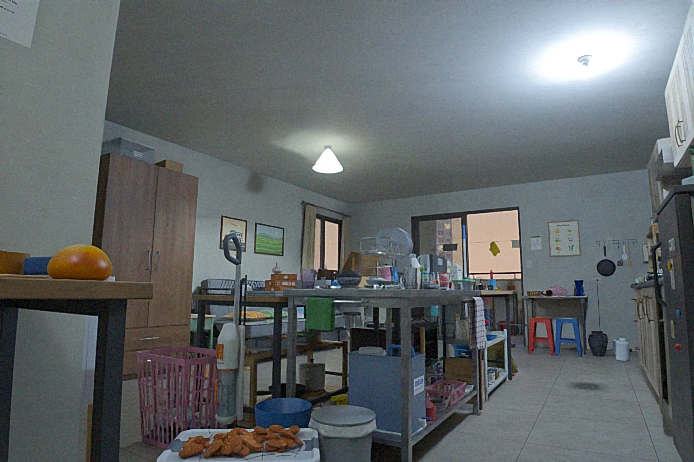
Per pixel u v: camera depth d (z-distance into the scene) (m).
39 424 0.973
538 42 2.701
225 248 1.971
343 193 7.042
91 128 1.141
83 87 1.127
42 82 1.034
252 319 4.506
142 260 3.640
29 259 0.758
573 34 2.598
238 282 2.021
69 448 1.026
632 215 5.468
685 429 1.519
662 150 2.968
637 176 5.490
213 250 5.052
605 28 2.520
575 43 2.694
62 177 1.067
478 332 2.500
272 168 5.626
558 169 5.542
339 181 6.277
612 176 5.654
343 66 3.050
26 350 0.965
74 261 0.622
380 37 2.689
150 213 3.740
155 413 2.016
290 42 2.749
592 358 4.748
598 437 2.137
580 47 2.738
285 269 6.191
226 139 4.544
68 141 1.085
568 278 5.795
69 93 1.093
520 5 2.344
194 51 2.843
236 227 5.395
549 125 4.075
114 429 0.630
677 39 2.587
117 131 4.089
